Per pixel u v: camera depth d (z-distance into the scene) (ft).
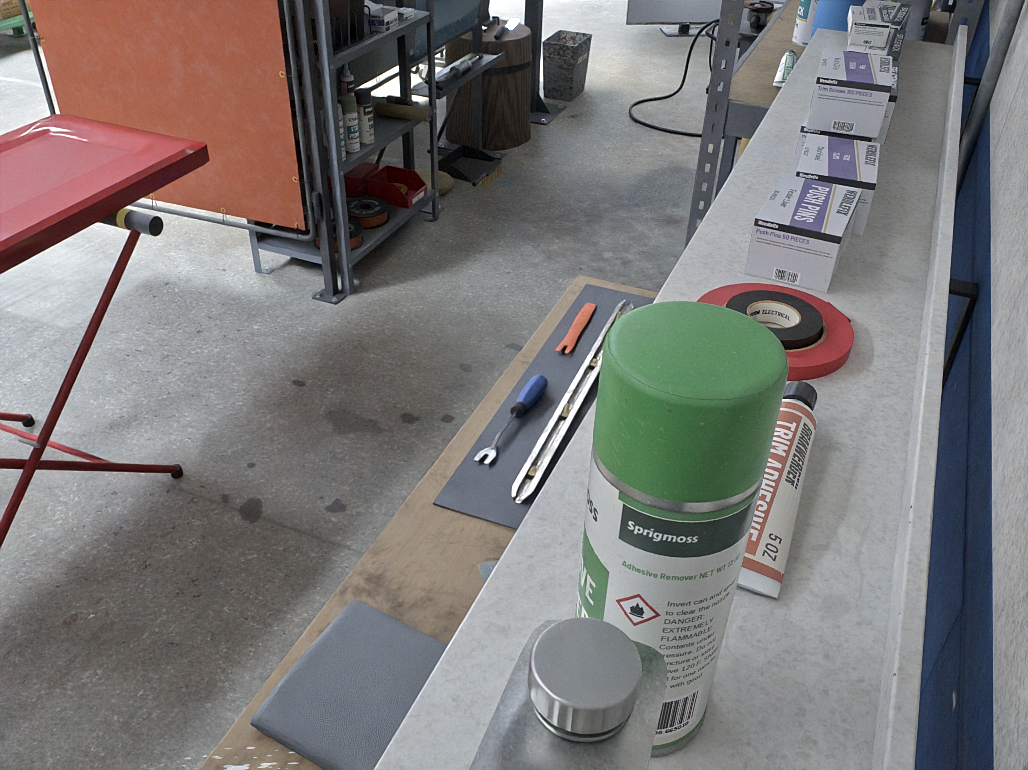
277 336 10.942
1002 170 2.821
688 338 1.036
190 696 6.891
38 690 6.897
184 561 7.989
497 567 1.624
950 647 1.769
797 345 2.160
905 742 1.252
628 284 12.205
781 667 1.466
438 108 17.598
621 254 12.899
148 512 8.468
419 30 12.659
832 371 2.148
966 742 1.473
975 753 1.406
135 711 6.774
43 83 11.273
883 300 2.435
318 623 3.802
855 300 2.431
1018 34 3.361
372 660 3.570
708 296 2.348
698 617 1.158
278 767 3.274
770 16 11.672
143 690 6.922
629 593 1.143
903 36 3.914
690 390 0.956
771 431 1.028
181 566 7.941
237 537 8.241
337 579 7.870
